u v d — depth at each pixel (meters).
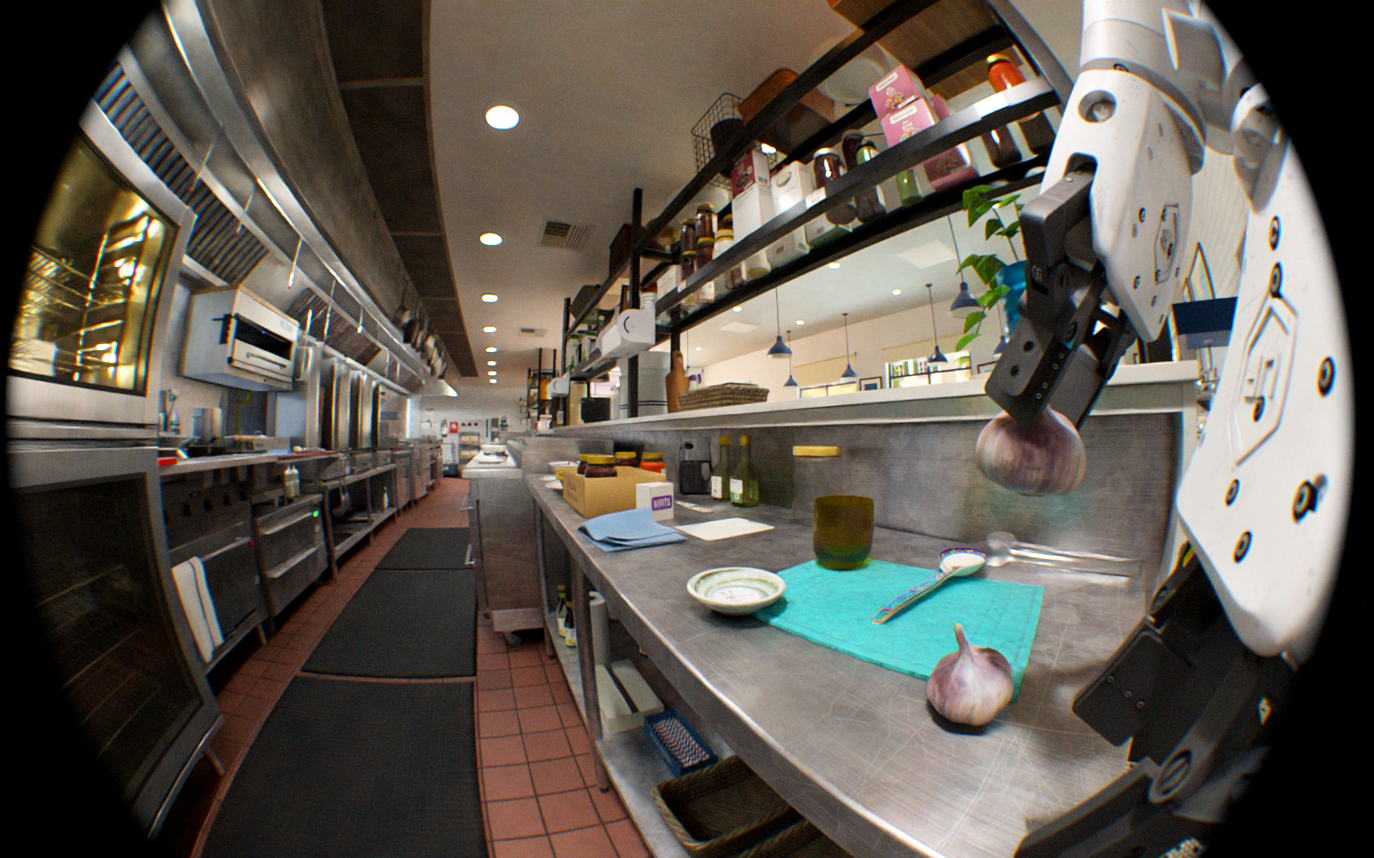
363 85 0.722
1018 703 0.141
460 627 1.753
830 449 0.665
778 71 0.804
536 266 2.728
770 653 0.270
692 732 0.818
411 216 1.728
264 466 1.073
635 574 0.463
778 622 0.315
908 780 0.117
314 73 0.503
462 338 4.617
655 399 1.921
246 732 0.450
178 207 0.276
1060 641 0.182
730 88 1.100
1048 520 0.375
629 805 0.586
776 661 0.258
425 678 1.240
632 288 1.792
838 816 0.115
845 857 0.380
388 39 0.577
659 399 1.927
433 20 0.586
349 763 0.610
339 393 2.642
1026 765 0.091
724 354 9.775
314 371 2.046
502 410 9.795
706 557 0.533
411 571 2.439
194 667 0.311
